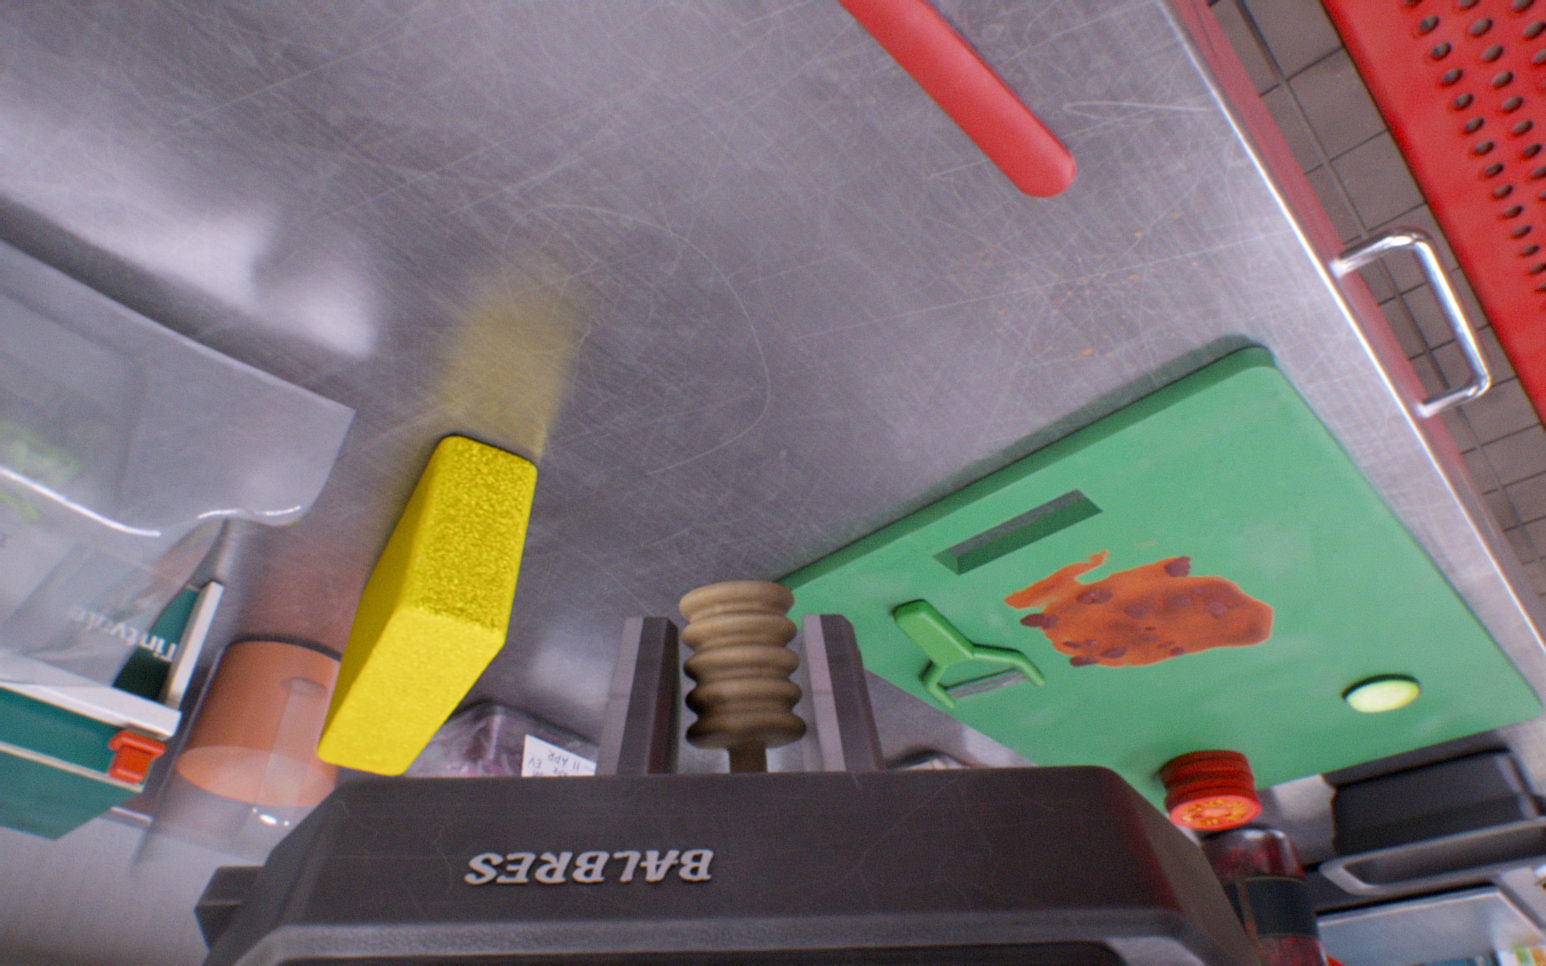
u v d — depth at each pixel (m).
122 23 0.355
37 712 0.550
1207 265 0.427
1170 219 0.410
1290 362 0.470
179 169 0.402
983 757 0.816
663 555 0.604
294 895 0.108
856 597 0.611
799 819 0.118
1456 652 0.646
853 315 0.454
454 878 0.110
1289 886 0.881
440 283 0.445
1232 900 0.888
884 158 0.391
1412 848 0.773
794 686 0.176
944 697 0.689
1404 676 0.669
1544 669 0.687
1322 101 1.363
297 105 0.379
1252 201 0.402
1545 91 1.342
